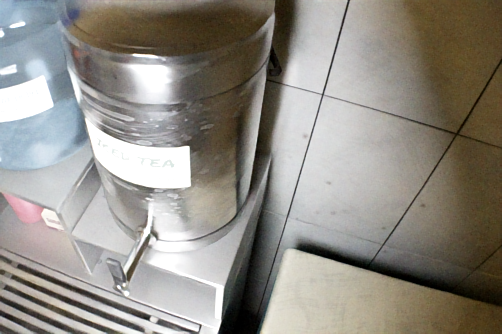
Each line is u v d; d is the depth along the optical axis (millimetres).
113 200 650
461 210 850
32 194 667
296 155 877
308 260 948
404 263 1060
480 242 909
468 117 678
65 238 896
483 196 801
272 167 928
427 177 811
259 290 1433
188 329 850
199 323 812
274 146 876
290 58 702
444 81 642
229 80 457
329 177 897
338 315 872
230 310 1046
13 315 781
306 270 932
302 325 853
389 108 717
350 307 885
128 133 488
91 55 419
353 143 804
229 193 640
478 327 870
